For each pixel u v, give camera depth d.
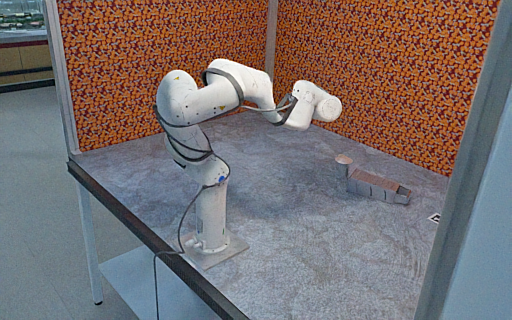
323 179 1.934
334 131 2.428
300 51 2.460
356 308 1.253
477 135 0.617
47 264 2.683
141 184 1.824
